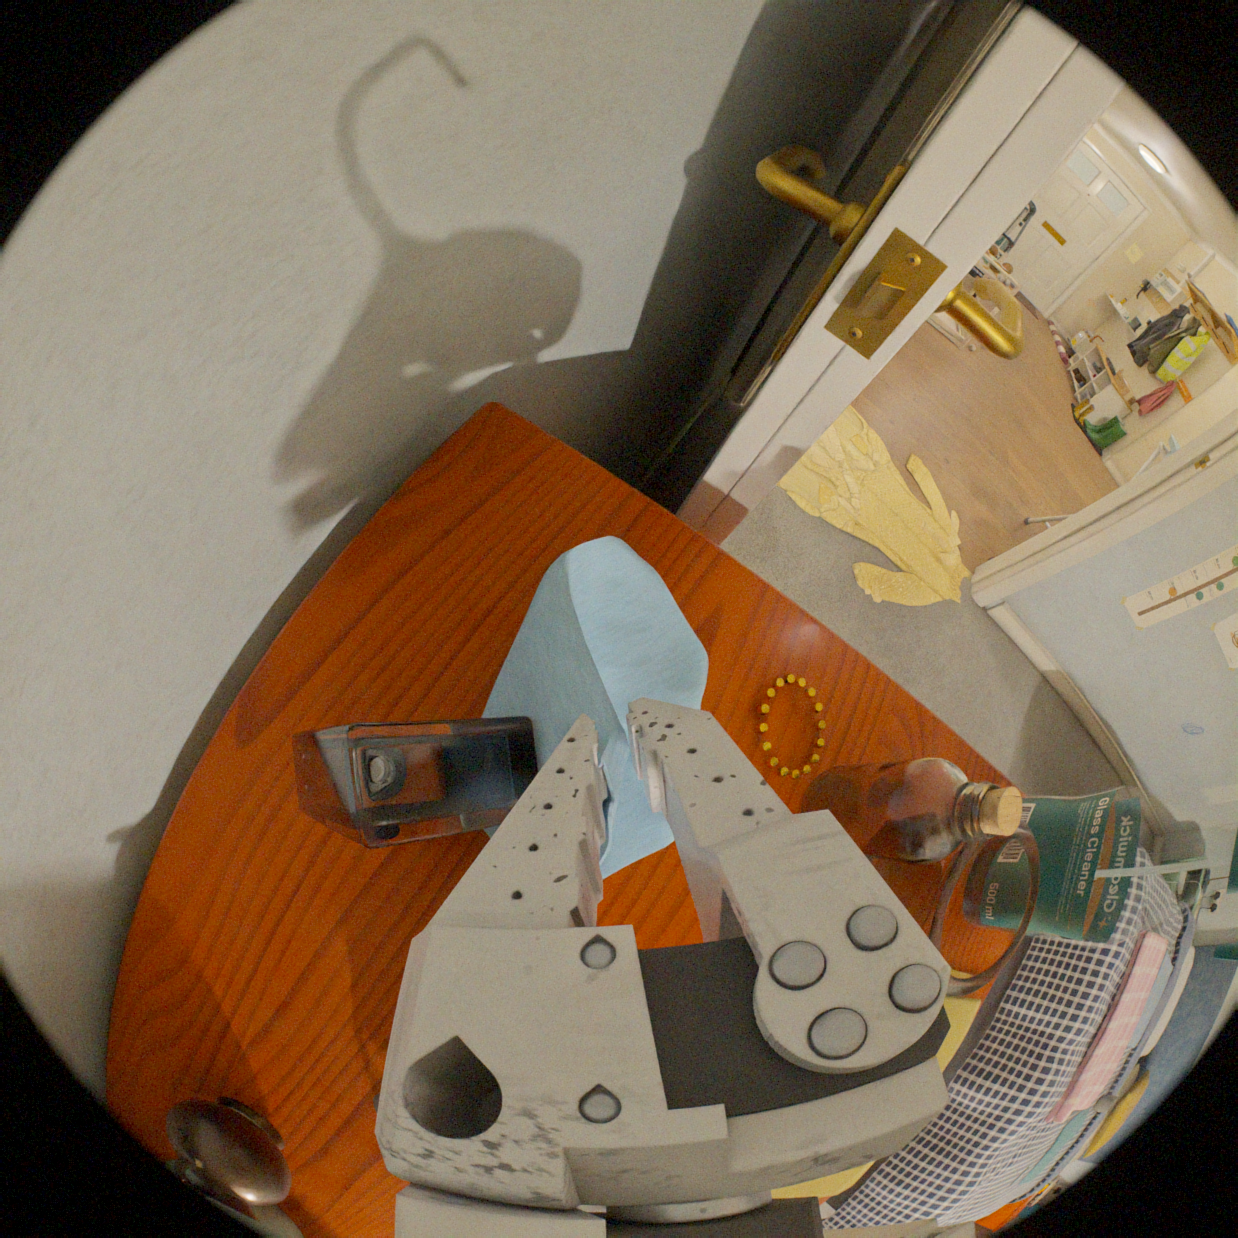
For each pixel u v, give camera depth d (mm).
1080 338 2708
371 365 161
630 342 424
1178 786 1162
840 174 631
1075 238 2100
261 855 144
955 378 1869
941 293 121
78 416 53
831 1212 609
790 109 260
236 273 77
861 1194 459
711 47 130
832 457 1438
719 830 72
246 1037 108
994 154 65
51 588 64
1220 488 494
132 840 129
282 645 172
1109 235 1750
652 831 176
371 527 195
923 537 1445
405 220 118
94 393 55
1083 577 1058
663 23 97
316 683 172
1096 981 525
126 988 86
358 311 134
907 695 230
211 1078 85
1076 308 2688
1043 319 2988
